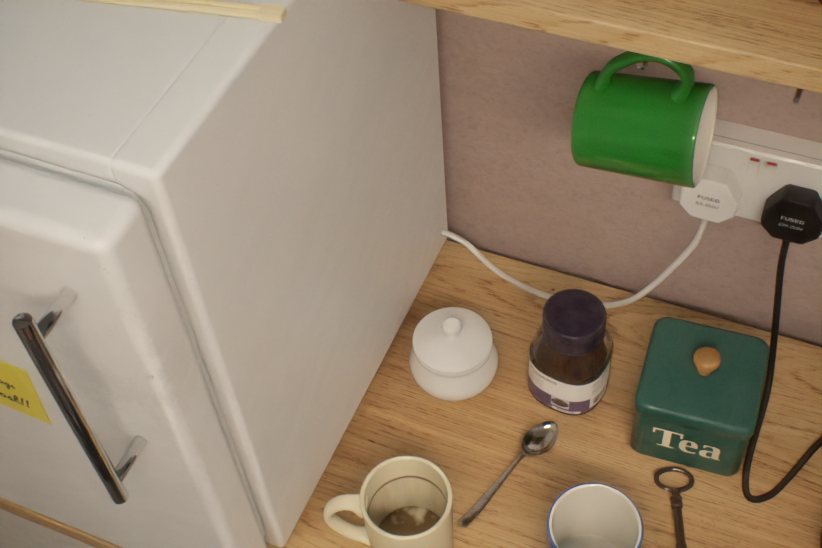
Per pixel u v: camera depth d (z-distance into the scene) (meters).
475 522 1.043
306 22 0.763
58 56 0.710
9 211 0.631
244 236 0.765
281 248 0.828
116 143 0.656
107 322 0.673
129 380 0.725
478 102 1.110
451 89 1.112
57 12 0.739
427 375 1.086
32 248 0.640
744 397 1.005
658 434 1.036
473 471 1.076
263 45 0.715
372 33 0.877
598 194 1.139
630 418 1.103
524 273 1.226
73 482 0.931
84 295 0.658
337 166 0.885
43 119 0.674
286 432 0.940
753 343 1.041
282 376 0.898
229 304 0.772
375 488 0.992
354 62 0.860
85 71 0.699
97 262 0.621
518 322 1.185
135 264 0.643
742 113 0.987
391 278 1.091
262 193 0.772
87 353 0.720
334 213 0.906
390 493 1.019
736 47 0.735
